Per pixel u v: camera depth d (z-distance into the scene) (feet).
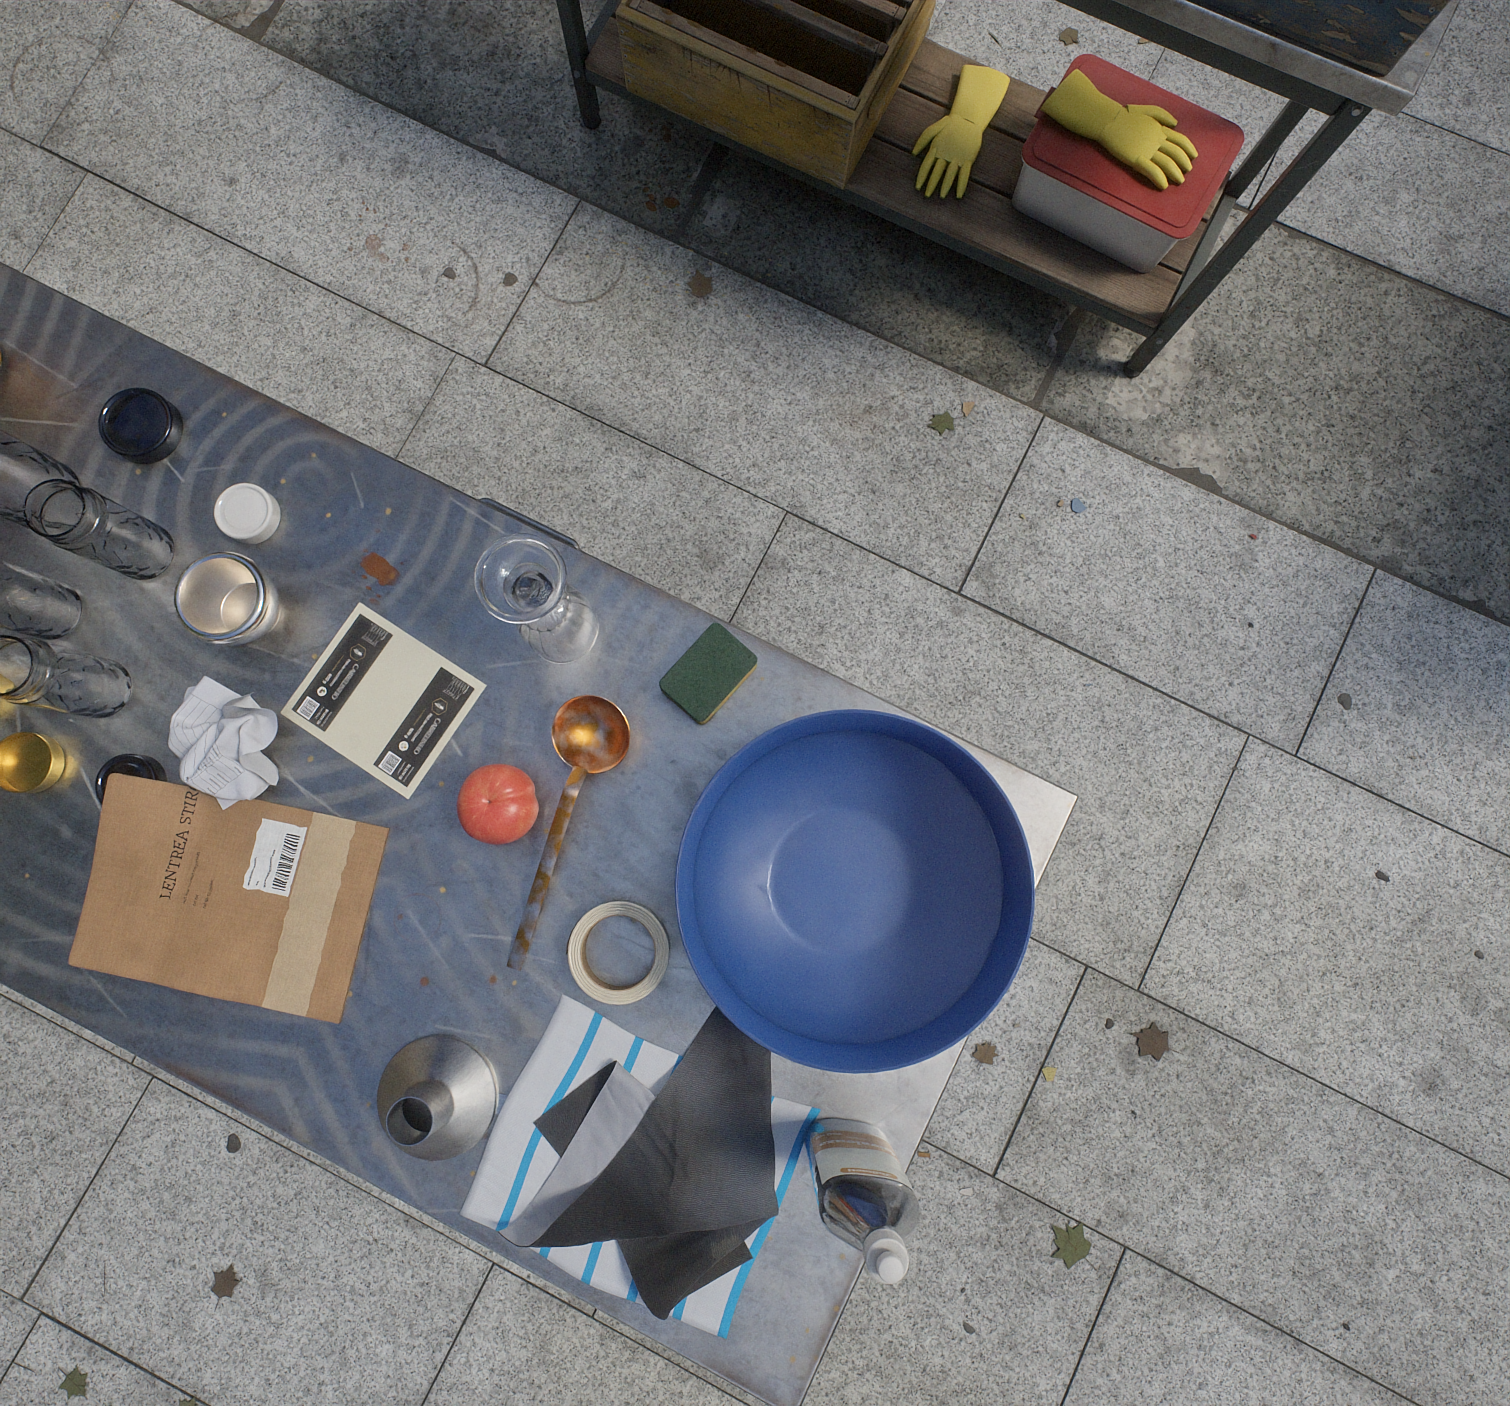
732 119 5.643
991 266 5.844
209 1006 2.933
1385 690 5.876
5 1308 5.415
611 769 3.032
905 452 6.111
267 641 3.097
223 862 2.974
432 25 6.565
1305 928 5.676
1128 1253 5.418
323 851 2.979
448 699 3.061
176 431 3.165
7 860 3.000
